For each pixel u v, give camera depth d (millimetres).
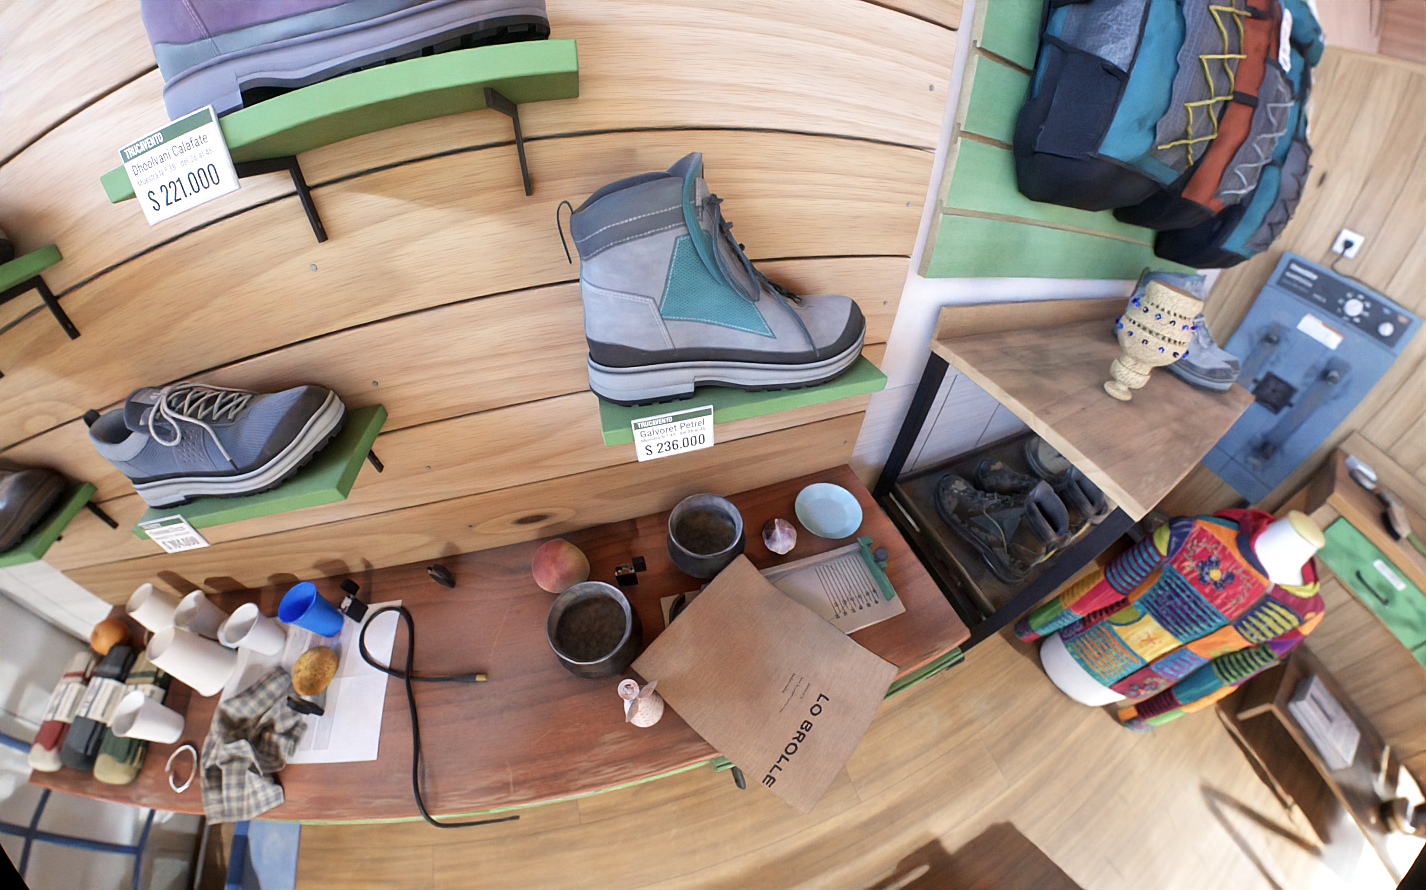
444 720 367
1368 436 496
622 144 292
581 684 423
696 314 312
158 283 190
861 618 485
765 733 380
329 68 121
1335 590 578
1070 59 248
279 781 260
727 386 360
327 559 470
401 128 223
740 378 359
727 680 421
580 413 462
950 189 410
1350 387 521
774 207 370
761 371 355
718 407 353
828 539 599
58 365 157
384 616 461
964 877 597
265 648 363
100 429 169
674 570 558
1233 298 910
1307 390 660
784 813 781
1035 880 547
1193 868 412
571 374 424
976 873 598
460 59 137
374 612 463
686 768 818
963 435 875
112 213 138
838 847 703
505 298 345
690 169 242
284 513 393
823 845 711
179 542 221
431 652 432
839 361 372
